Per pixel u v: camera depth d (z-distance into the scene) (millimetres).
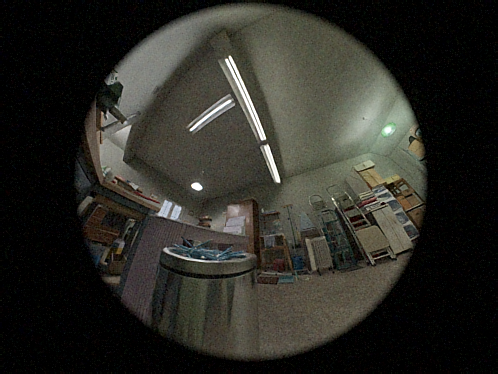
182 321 61
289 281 974
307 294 596
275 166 2454
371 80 750
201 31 403
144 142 1778
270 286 908
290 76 1052
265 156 2111
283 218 2477
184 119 1554
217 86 1176
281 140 2077
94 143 137
